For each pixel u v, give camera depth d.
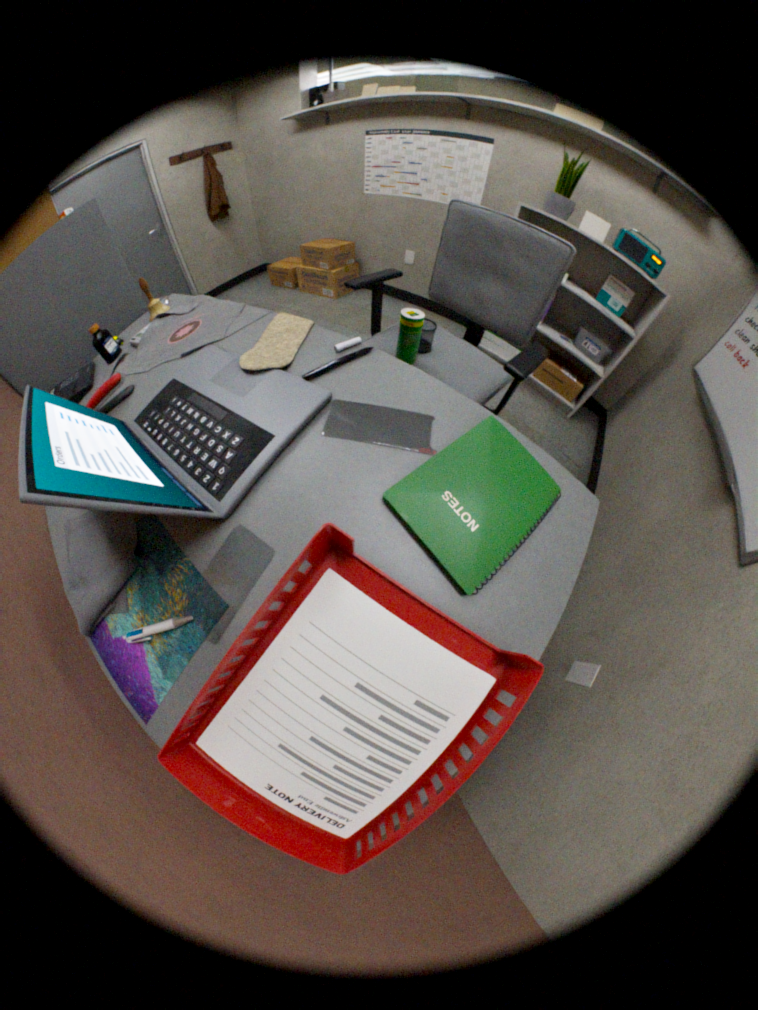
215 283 1.646
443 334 0.809
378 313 0.777
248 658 0.240
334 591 0.251
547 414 1.295
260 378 0.347
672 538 0.423
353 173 0.711
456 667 0.229
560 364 1.144
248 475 0.295
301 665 0.227
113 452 0.199
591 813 0.147
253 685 0.217
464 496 0.297
